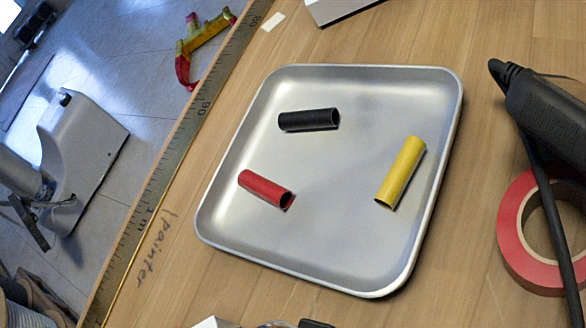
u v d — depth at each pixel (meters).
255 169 0.299
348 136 0.275
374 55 0.307
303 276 0.223
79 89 2.841
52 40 4.084
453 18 0.289
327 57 0.329
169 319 0.273
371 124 0.272
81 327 0.307
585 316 0.159
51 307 1.549
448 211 0.222
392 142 0.257
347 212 0.248
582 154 0.139
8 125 3.449
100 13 3.563
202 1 2.533
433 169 0.233
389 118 0.267
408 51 0.294
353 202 0.249
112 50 2.878
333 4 0.331
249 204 0.286
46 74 3.534
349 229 0.241
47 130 1.876
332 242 0.242
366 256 0.228
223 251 0.281
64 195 1.878
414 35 0.299
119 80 2.540
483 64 0.258
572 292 0.147
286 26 0.377
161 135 1.982
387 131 0.263
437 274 0.208
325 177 0.268
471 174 0.226
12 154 1.715
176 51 2.166
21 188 1.740
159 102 2.144
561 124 0.144
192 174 0.335
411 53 0.291
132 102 2.297
